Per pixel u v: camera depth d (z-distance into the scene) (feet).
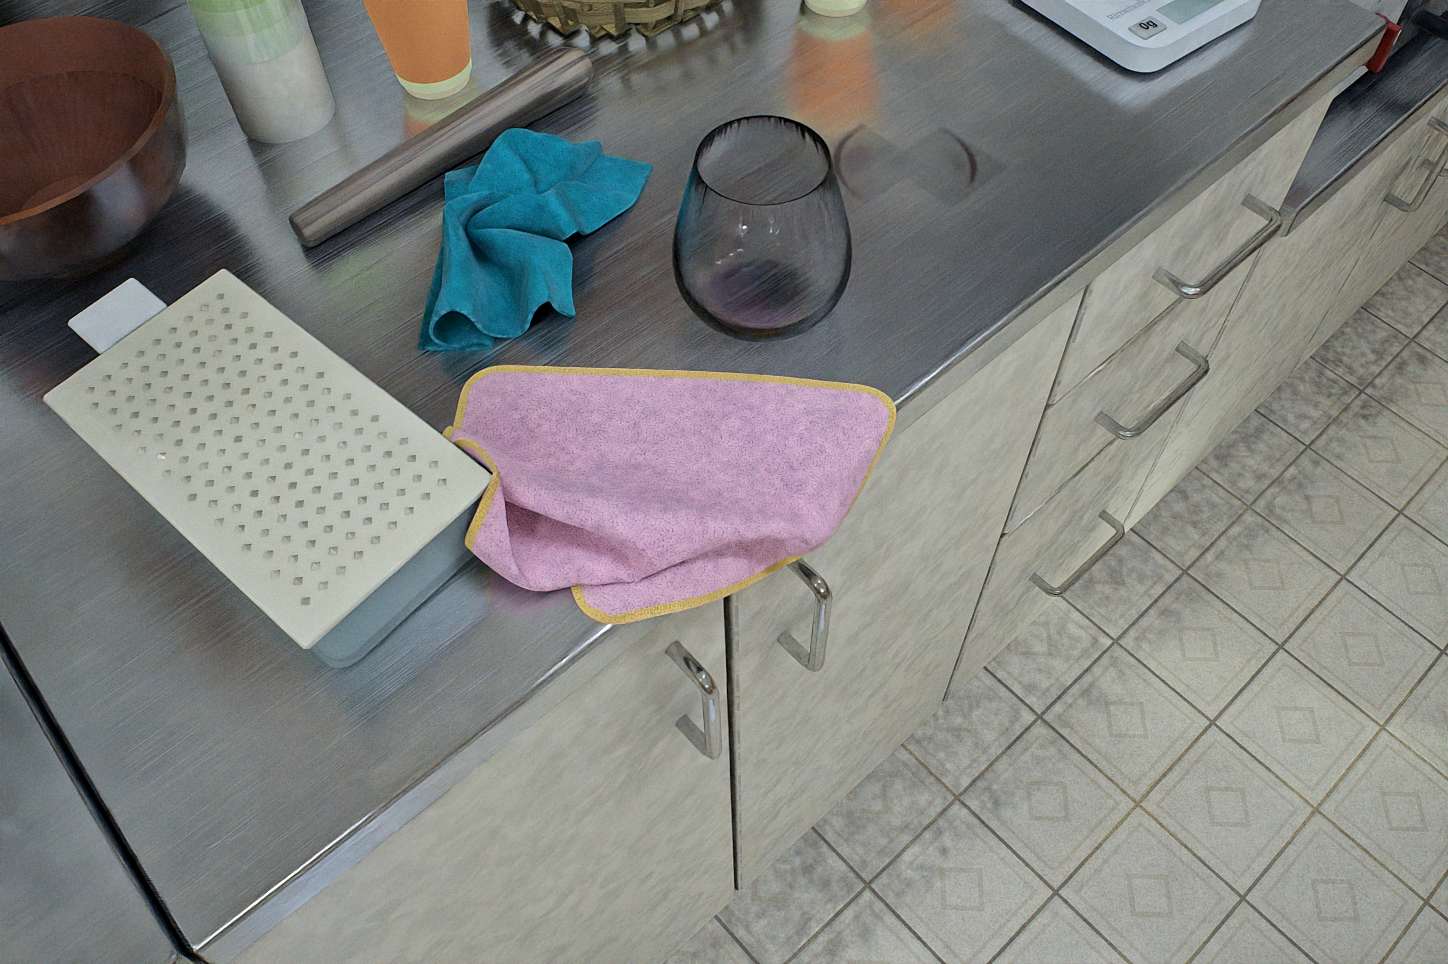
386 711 1.703
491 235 2.128
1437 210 5.195
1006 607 3.955
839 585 2.537
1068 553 4.116
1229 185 2.677
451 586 1.819
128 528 1.890
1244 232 3.036
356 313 2.147
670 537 1.768
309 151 2.408
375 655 1.754
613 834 2.555
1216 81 2.489
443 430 1.991
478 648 1.758
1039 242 2.219
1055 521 3.636
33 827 1.609
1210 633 4.782
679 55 2.563
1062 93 2.470
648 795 2.549
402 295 2.170
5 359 2.104
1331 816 4.337
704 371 2.045
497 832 2.083
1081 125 2.410
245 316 1.918
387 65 2.567
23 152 2.315
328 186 2.346
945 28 2.605
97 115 2.344
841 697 3.172
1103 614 4.842
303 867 1.583
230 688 1.727
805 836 4.345
